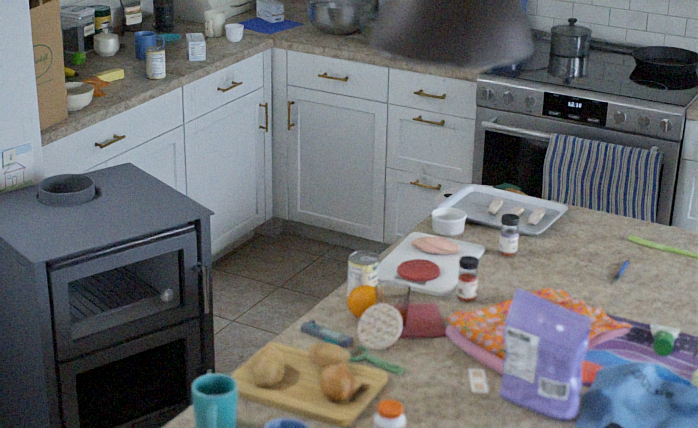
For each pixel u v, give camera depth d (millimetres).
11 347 3141
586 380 2444
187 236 3137
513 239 2955
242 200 4904
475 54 1784
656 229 3150
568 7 4829
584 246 3045
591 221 3191
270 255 5046
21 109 3410
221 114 4617
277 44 4814
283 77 4866
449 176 4646
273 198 5109
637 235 3113
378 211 4866
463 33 1779
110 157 4070
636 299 2782
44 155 3774
